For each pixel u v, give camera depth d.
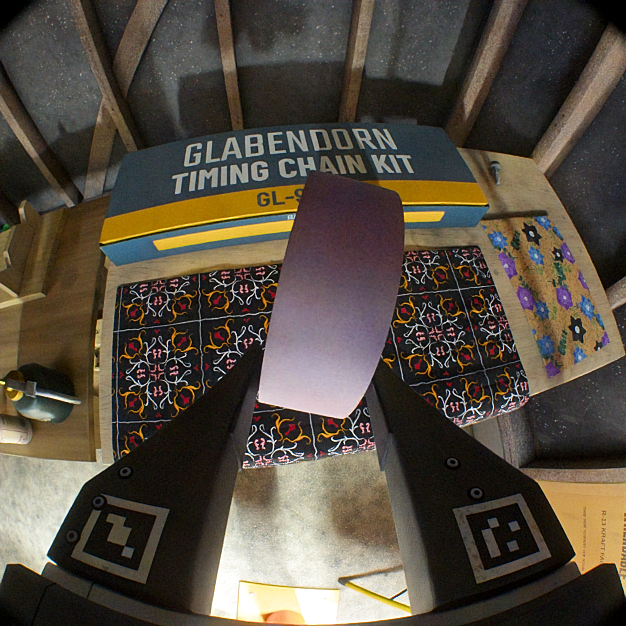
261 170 0.410
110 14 0.467
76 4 0.344
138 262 0.416
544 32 0.420
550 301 0.420
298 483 1.027
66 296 0.435
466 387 0.365
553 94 0.514
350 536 0.959
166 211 0.380
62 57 0.523
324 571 0.903
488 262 0.442
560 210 0.510
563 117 0.459
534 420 0.841
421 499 0.057
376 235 0.096
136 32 0.554
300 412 0.351
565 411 0.699
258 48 0.740
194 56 0.717
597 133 0.432
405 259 0.432
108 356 0.365
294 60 0.805
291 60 0.803
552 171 0.622
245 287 0.406
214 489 0.062
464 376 0.372
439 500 0.055
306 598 0.847
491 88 0.744
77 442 0.354
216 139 0.437
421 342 0.388
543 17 0.387
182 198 0.388
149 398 0.348
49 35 0.421
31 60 0.463
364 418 0.349
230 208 0.383
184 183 0.399
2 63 0.396
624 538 0.327
